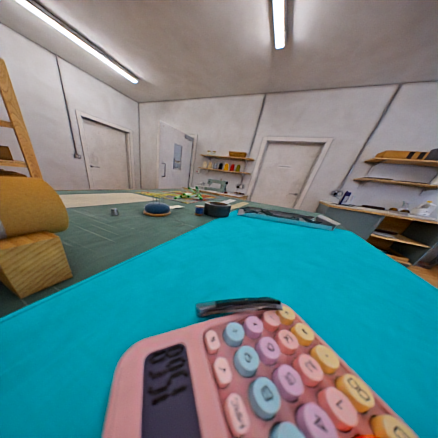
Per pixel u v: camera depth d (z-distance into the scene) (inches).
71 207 16.64
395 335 6.08
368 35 52.01
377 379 4.51
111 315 5.35
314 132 89.98
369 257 13.82
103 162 127.03
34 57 77.93
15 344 4.19
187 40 63.40
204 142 119.20
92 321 5.06
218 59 71.30
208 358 4.17
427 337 6.19
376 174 85.36
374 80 71.31
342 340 5.57
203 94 103.44
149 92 110.52
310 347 4.83
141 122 136.35
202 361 3.95
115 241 10.64
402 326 6.57
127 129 130.23
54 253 5.95
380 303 7.85
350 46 56.67
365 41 54.14
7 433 2.86
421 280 10.85
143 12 54.43
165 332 5.03
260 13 49.74
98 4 53.76
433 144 73.45
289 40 57.52
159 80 94.17
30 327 4.65
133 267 8.07
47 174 97.86
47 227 6.30
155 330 5.05
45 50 80.04
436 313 7.67
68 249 8.96
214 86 92.73
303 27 52.25
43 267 5.80
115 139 128.60
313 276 9.51
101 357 4.16
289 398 3.52
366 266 11.91
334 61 63.99
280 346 4.61
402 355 5.32
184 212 21.23
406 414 3.84
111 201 21.57
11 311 5.08
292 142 97.45
